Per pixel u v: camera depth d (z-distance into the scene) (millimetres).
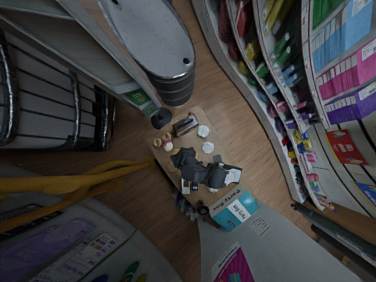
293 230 650
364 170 1400
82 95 1210
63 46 486
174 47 934
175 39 937
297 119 1323
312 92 1042
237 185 1086
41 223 1286
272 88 1385
